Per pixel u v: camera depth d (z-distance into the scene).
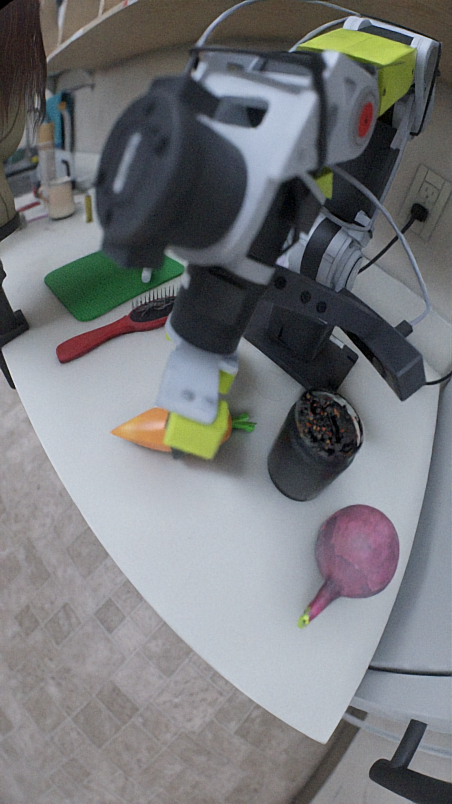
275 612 0.184
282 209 0.121
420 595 0.195
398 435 0.325
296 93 0.068
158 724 0.565
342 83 0.063
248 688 0.146
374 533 0.163
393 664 0.159
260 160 0.087
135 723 0.546
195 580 0.186
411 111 0.128
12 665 0.501
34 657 0.559
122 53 0.365
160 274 0.399
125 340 0.308
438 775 0.198
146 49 0.360
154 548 0.192
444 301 0.396
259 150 0.085
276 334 0.347
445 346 0.420
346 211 0.220
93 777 0.357
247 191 0.095
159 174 0.064
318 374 0.336
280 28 0.217
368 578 0.155
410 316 0.445
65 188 0.455
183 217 0.082
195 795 0.411
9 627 0.578
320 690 0.150
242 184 0.090
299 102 0.066
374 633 0.182
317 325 0.300
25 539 0.786
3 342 0.254
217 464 0.247
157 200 0.068
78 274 0.363
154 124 0.059
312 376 0.331
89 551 0.854
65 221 0.499
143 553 0.188
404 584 0.231
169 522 0.207
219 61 0.078
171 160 0.061
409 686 0.126
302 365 0.338
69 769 0.343
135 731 0.527
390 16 0.090
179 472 0.234
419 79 0.093
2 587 0.648
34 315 0.300
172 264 0.425
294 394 0.319
